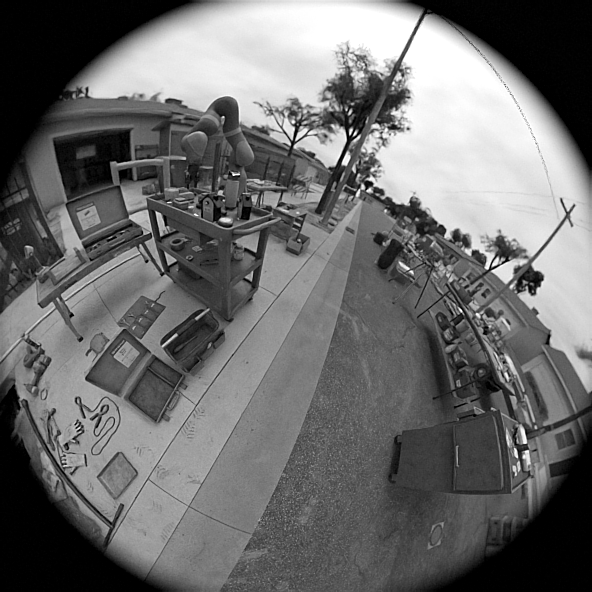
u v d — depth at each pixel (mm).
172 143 2483
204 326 1092
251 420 810
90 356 519
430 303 3246
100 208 544
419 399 1272
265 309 1430
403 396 1253
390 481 637
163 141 2367
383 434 946
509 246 4546
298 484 594
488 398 1639
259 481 558
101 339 605
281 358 1181
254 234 2335
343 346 1460
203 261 902
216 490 443
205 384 841
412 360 1646
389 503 520
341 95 1847
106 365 443
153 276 1185
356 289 2249
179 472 428
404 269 2994
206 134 543
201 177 4402
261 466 628
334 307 1802
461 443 410
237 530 295
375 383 1277
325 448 800
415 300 2918
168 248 854
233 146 753
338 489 601
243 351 1097
